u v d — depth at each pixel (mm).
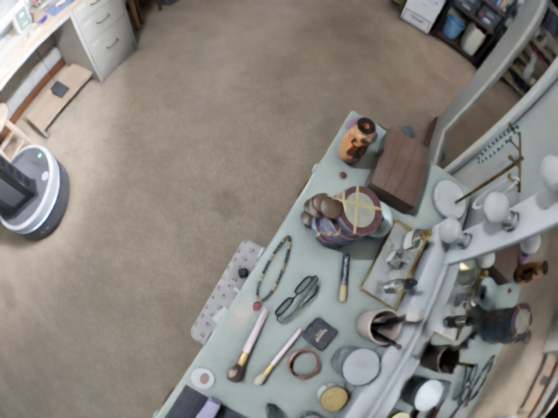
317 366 619
